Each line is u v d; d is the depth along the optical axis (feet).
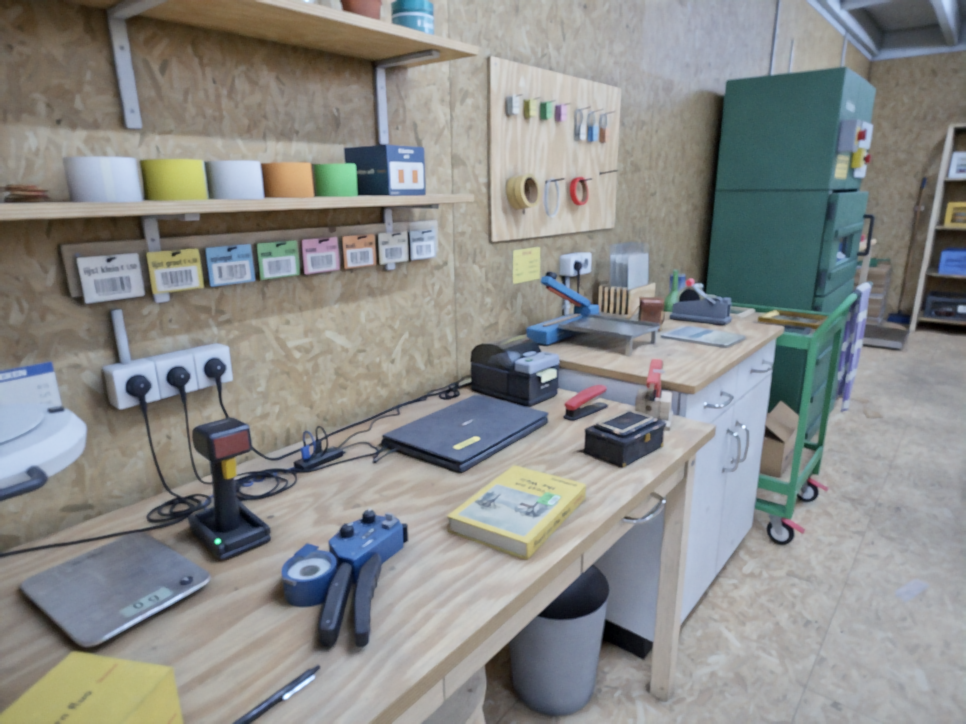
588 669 5.086
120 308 3.433
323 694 2.220
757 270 9.558
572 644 4.879
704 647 5.901
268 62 3.859
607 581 5.232
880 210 19.391
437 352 5.568
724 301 6.787
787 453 7.752
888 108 18.679
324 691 2.233
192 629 2.554
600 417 4.856
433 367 5.561
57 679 1.877
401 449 4.209
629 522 3.809
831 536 7.741
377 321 4.940
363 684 2.263
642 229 8.421
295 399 4.452
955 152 17.909
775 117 8.922
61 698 1.806
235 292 3.950
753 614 6.348
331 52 4.169
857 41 16.689
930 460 9.837
